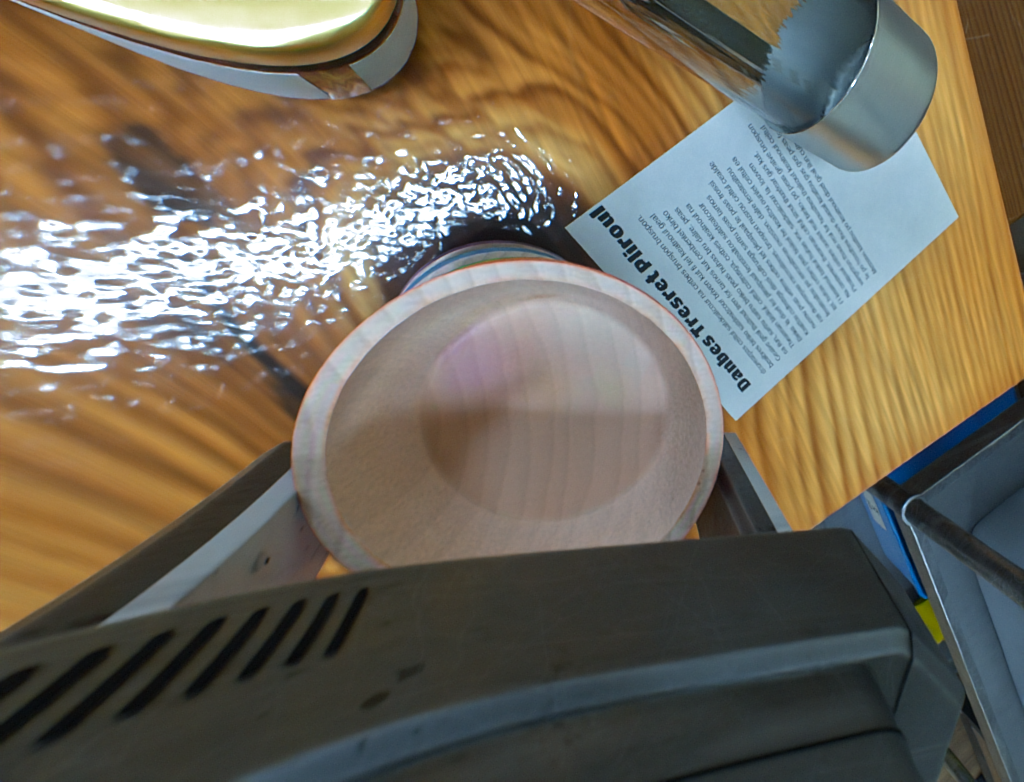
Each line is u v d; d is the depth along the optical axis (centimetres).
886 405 38.8
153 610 9.1
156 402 23.9
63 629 9.0
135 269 23.1
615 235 29.1
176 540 10.2
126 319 23.3
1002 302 41.7
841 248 34.9
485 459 14.9
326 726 6.6
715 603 8.6
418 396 14.3
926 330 39.1
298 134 23.7
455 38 25.0
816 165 33.2
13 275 22.6
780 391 35.0
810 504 37.6
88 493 24.1
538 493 15.4
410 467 14.0
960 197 38.2
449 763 6.6
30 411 23.3
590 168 28.1
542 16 26.1
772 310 33.7
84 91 22.3
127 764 6.5
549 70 26.6
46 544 24.1
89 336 23.2
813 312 34.9
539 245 27.7
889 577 11.0
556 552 8.9
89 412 23.6
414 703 6.8
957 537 55.2
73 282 22.9
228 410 24.5
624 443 15.9
